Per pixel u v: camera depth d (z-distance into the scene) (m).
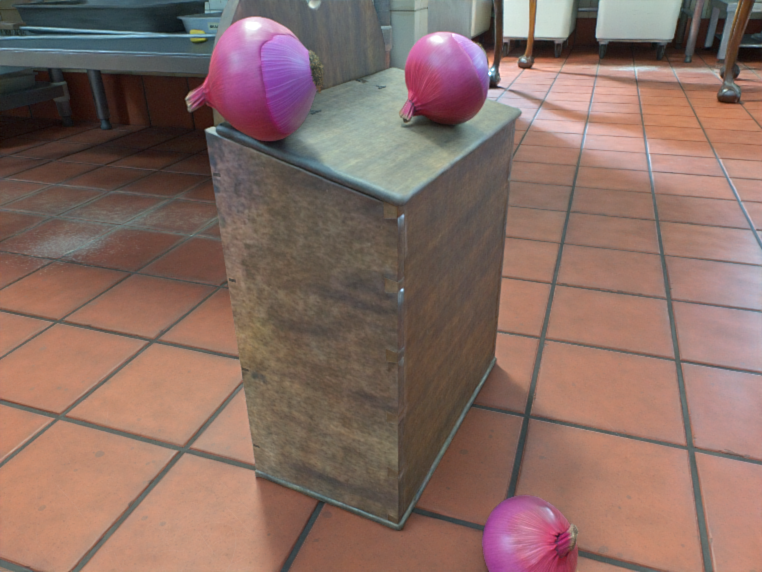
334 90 0.532
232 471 0.586
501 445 0.612
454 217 0.490
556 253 1.018
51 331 0.822
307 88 0.379
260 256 0.454
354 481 0.518
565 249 1.031
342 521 0.532
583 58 3.118
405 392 0.466
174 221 1.177
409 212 0.402
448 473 0.579
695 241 1.052
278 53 0.360
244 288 0.477
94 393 0.699
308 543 0.512
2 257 1.040
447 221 0.477
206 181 1.402
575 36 3.578
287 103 0.370
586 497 0.551
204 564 0.495
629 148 1.588
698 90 2.291
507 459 0.595
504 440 0.619
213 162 0.435
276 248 0.444
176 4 1.419
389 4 1.445
